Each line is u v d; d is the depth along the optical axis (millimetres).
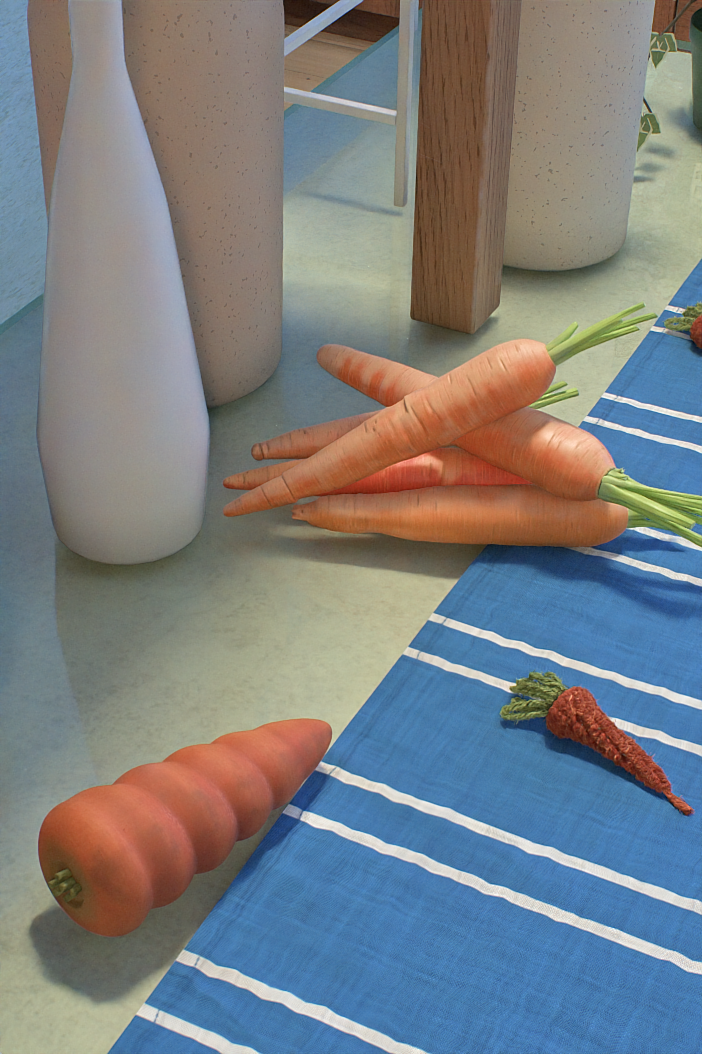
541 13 1129
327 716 886
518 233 1219
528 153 1184
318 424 1037
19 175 2734
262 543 998
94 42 824
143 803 746
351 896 782
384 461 957
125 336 887
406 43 1238
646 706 882
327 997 737
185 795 757
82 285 875
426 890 785
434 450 997
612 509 965
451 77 1074
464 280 1144
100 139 844
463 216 1120
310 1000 736
